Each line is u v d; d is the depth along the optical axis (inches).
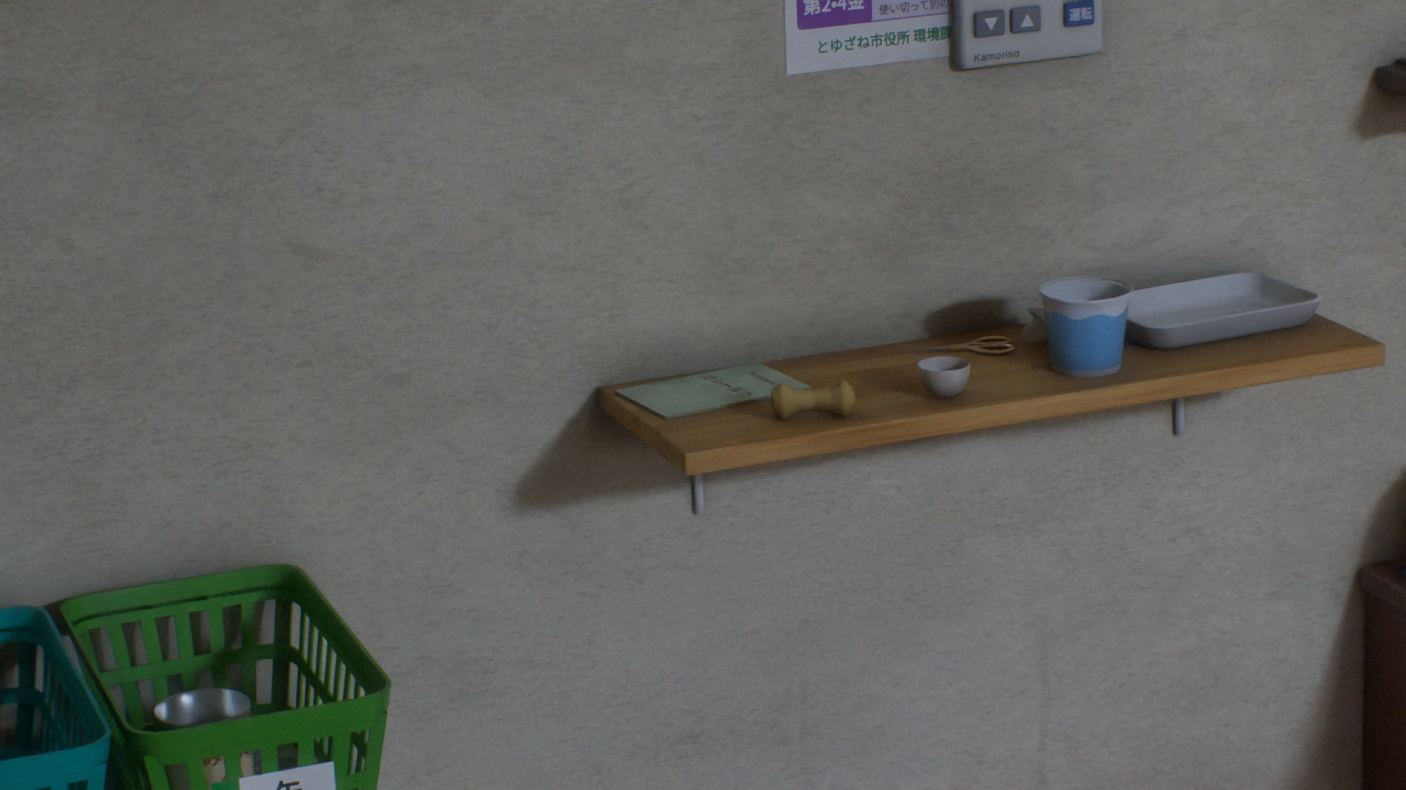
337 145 96.58
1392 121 109.46
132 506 97.22
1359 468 112.64
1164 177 106.89
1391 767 114.02
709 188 101.21
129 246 95.13
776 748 107.26
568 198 99.62
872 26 101.72
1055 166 105.34
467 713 102.93
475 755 103.41
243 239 96.30
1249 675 113.25
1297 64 107.57
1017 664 109.75
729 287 102.33
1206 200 107.68
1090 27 103.68
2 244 93.78
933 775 109.71
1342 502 112.76
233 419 97.64
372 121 96.77
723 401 98.95
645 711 105.17
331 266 97.49
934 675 108.70
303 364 97.97
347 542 99.97
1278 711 114.09
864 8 101.47
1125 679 111.46
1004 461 107.52
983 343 103.72
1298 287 105.53
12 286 94.20
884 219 103.64
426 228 98.24
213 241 95.99
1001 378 100.41
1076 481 108.71
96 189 94.34
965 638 108.76
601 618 103.74
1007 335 105.01
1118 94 105.48
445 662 102.20
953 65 103.10
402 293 98.51
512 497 101.55
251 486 98.39
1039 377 100.34
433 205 98.13
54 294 94.70
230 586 97.97
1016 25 102.54
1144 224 107.08
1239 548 111.73
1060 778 111.56
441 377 99.66
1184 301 106.61
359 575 100.40
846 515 105.93
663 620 104.55
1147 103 105.94
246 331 97.07
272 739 87.24
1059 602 109.70
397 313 98.62
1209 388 100.31
